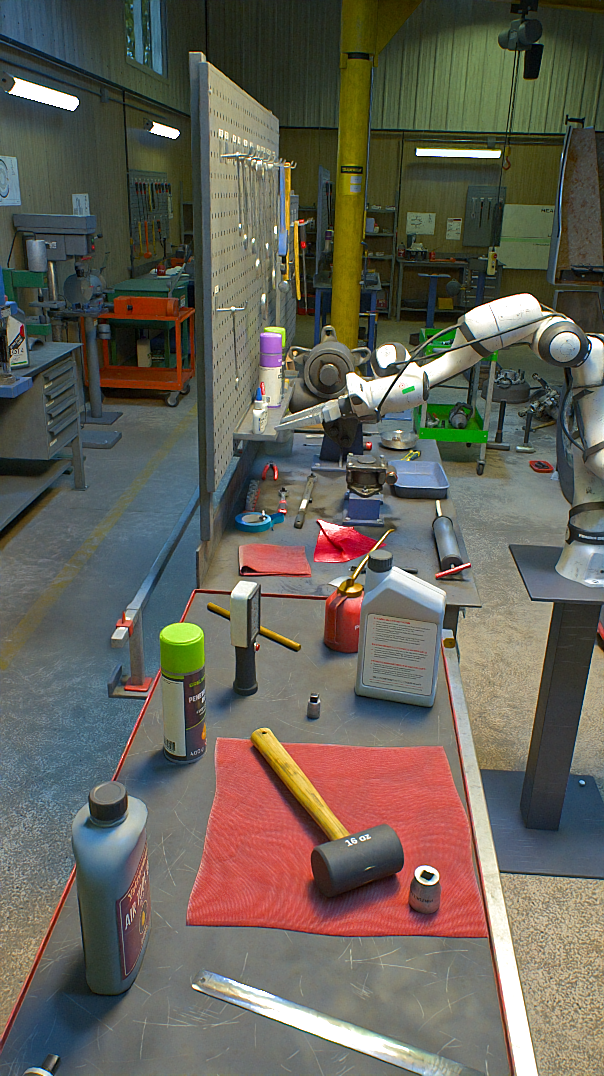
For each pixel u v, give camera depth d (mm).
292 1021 869
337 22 11427
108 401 7299
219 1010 880
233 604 1350
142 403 7267
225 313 1890
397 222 12312
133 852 861
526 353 10109
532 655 3468
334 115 11879
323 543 2230
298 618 1688
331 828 1082
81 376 7062
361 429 2834
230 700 1411
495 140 11805
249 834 1119
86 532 4553
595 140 7385
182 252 9423
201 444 1880
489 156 11808
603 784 2718
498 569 4255
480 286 10459
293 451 3007
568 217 7637
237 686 1423
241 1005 885
